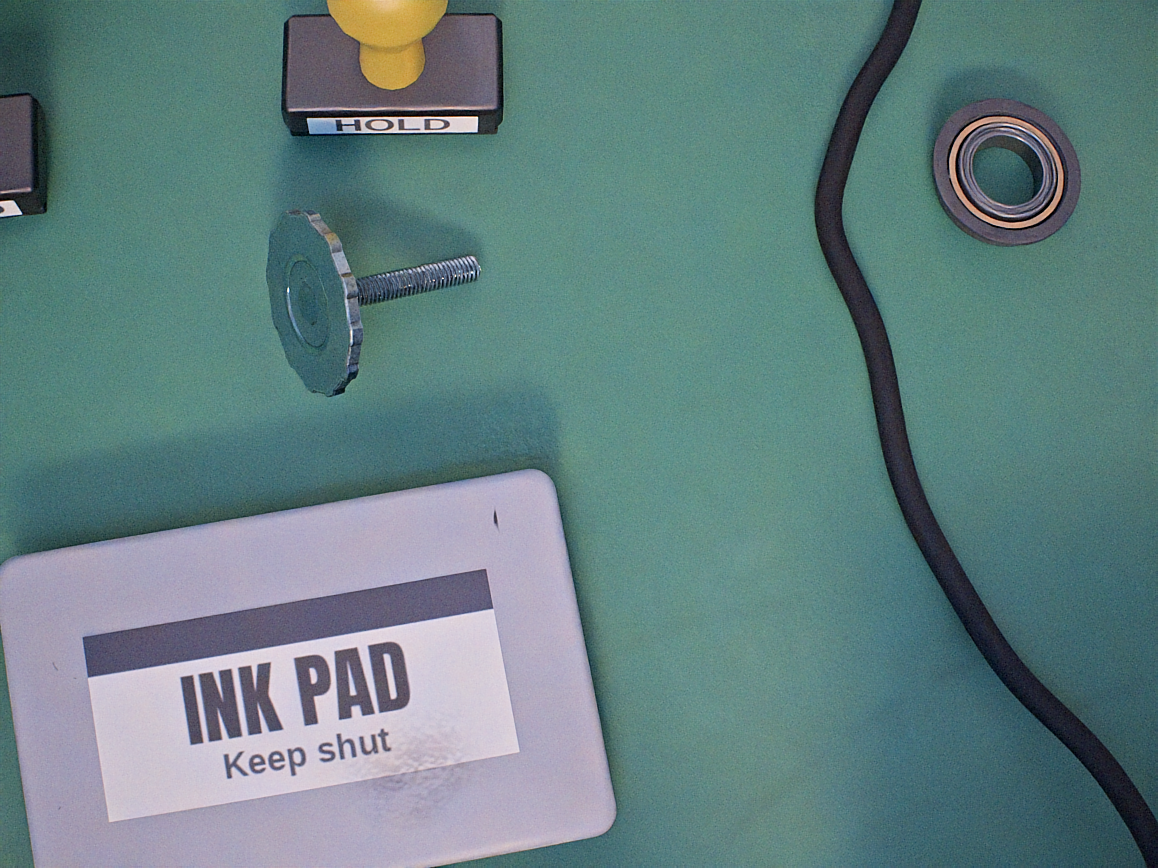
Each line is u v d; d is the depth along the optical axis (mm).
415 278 363
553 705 340
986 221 381
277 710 335
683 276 379
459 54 372
